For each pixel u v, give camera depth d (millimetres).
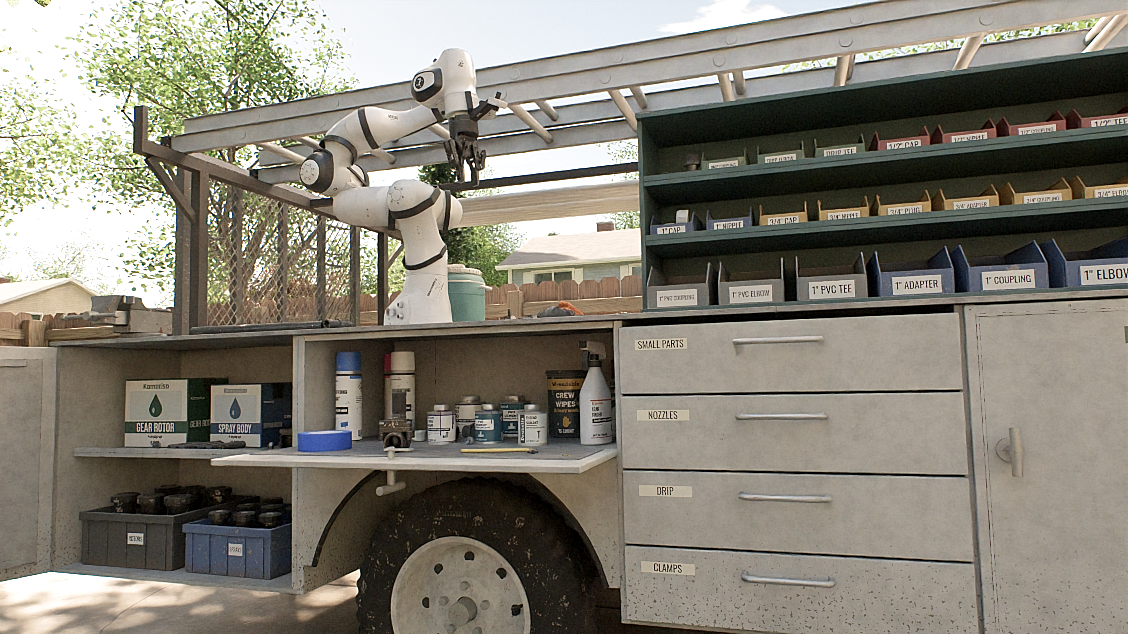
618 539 1499
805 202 1651
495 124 2438
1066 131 1450
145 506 2041
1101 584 1218
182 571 1929
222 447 1991
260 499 2298
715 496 1428
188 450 1927
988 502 1277
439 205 1854
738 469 1417
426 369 2140
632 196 3136
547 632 1574
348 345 1952
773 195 1835
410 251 1836
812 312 1440
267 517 1880
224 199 24793
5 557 1891
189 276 2517
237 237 2748
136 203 20848
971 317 1305
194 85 20996
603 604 2623
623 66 1906
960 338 1311
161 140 2379
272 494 2285
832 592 1349
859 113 1714
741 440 1419
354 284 3483
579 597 1588
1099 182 1618
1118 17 1638
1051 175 1649
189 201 2532
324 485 1733
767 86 2160
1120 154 1543
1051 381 1260
